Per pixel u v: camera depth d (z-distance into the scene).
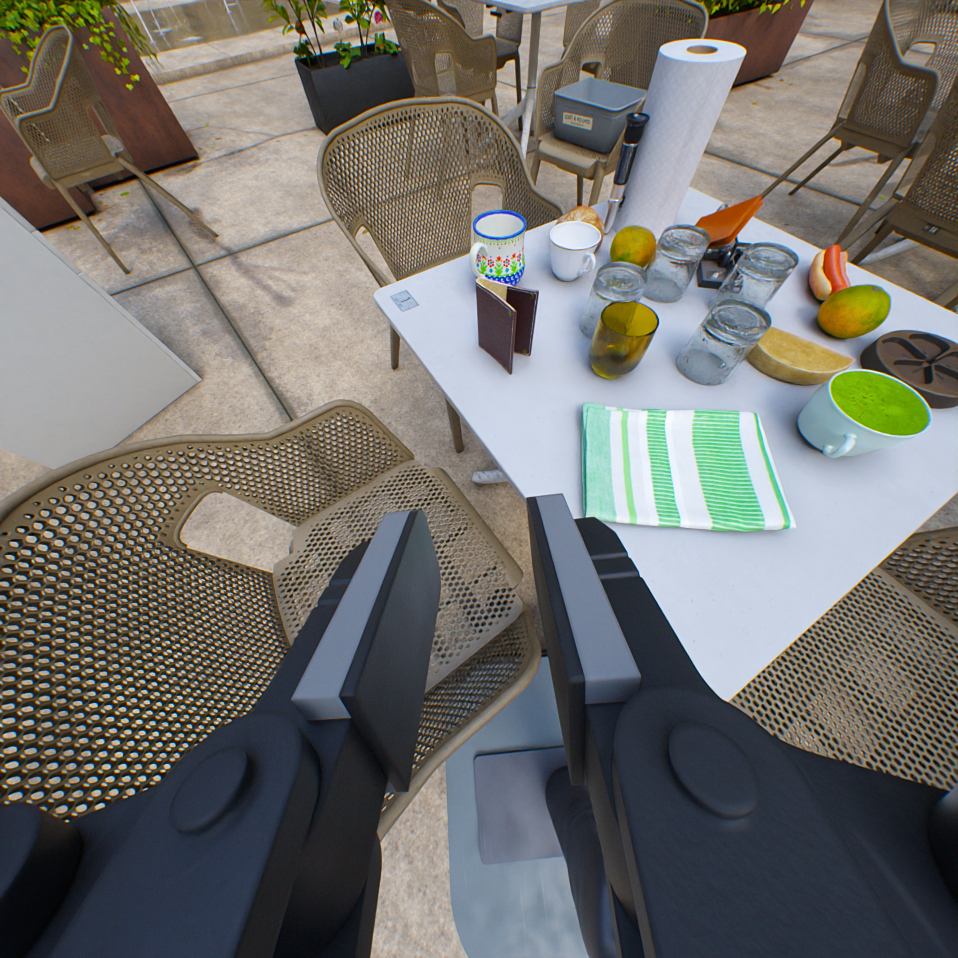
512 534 1.154
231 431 1.415
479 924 0.540
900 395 0.381
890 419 0.366
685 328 0.543
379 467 0.760
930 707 0.532
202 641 0.485
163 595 0.483
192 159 2.794
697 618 0.341
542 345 0.537
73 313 1.134
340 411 0.627
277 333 1.703
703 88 0.484
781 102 2.883
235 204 2.385
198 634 0.493
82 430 1.290
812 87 3.021
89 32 2.132
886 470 0.411
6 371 1.070
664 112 0.518
